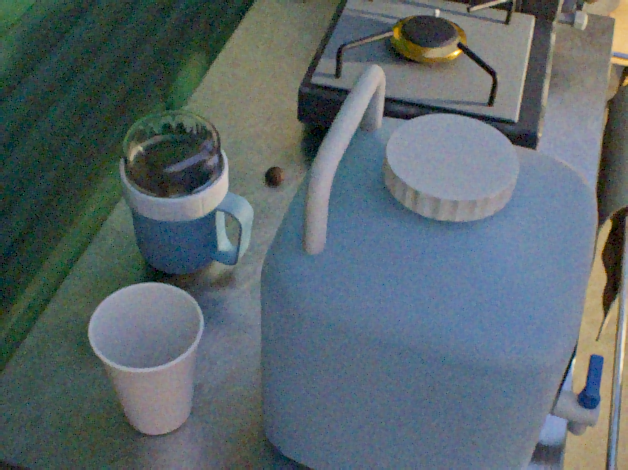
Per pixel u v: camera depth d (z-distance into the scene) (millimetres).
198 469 744
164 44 1593
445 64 1055
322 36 1211
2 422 768
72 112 1319
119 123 1505
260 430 772
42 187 1288
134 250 917
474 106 999
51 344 828
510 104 1005
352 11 1130
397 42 1048
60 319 850
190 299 726
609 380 1815
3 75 1121
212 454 754
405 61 1056
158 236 840
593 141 1073
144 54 1528
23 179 1229
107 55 1392
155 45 1560
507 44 1091
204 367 817
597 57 1201
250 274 900
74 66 1294
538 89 1036
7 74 1129
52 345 828
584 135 1081
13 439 757
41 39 1188
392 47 1076
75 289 877
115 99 1453
